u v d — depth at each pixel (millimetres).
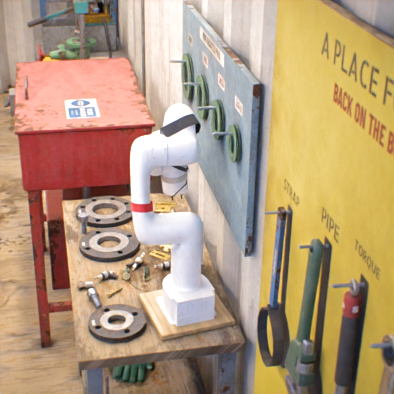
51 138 2679
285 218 1468
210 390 2711
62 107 2859
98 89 3051
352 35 1119
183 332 1967
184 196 2693
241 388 2102
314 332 1387
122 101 2929
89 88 3061
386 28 1080
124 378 2498
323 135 1267
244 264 1962
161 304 2065
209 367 2675
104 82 3132
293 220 1460
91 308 2076
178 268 1971
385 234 1058
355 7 1237
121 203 2598
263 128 1729
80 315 2046
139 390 2468
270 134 1568
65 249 3006
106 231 2427
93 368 1894
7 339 3112
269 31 1631
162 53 3055
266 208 1639
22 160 2697
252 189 1787
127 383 2497
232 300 2231
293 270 1483
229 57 1864
